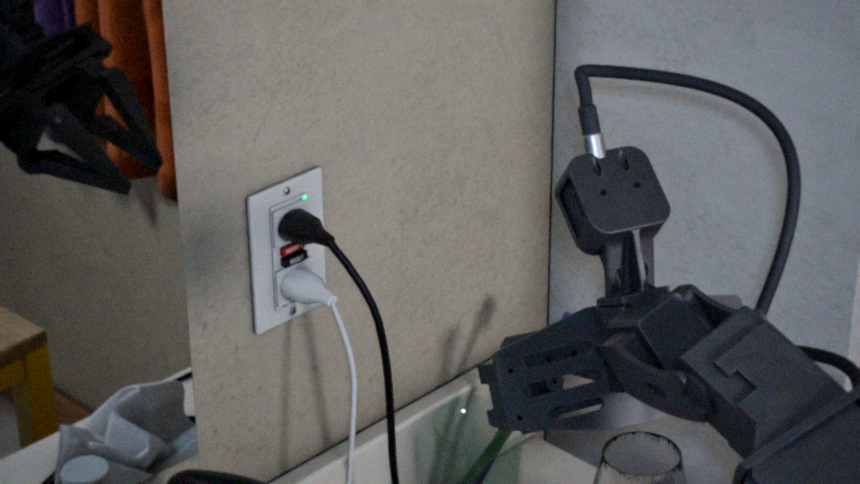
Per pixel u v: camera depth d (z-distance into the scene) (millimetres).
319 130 1369
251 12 1282
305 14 1320
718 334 891
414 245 1491
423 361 1549
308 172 1370
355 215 1428
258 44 1297
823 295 1423
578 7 1500
